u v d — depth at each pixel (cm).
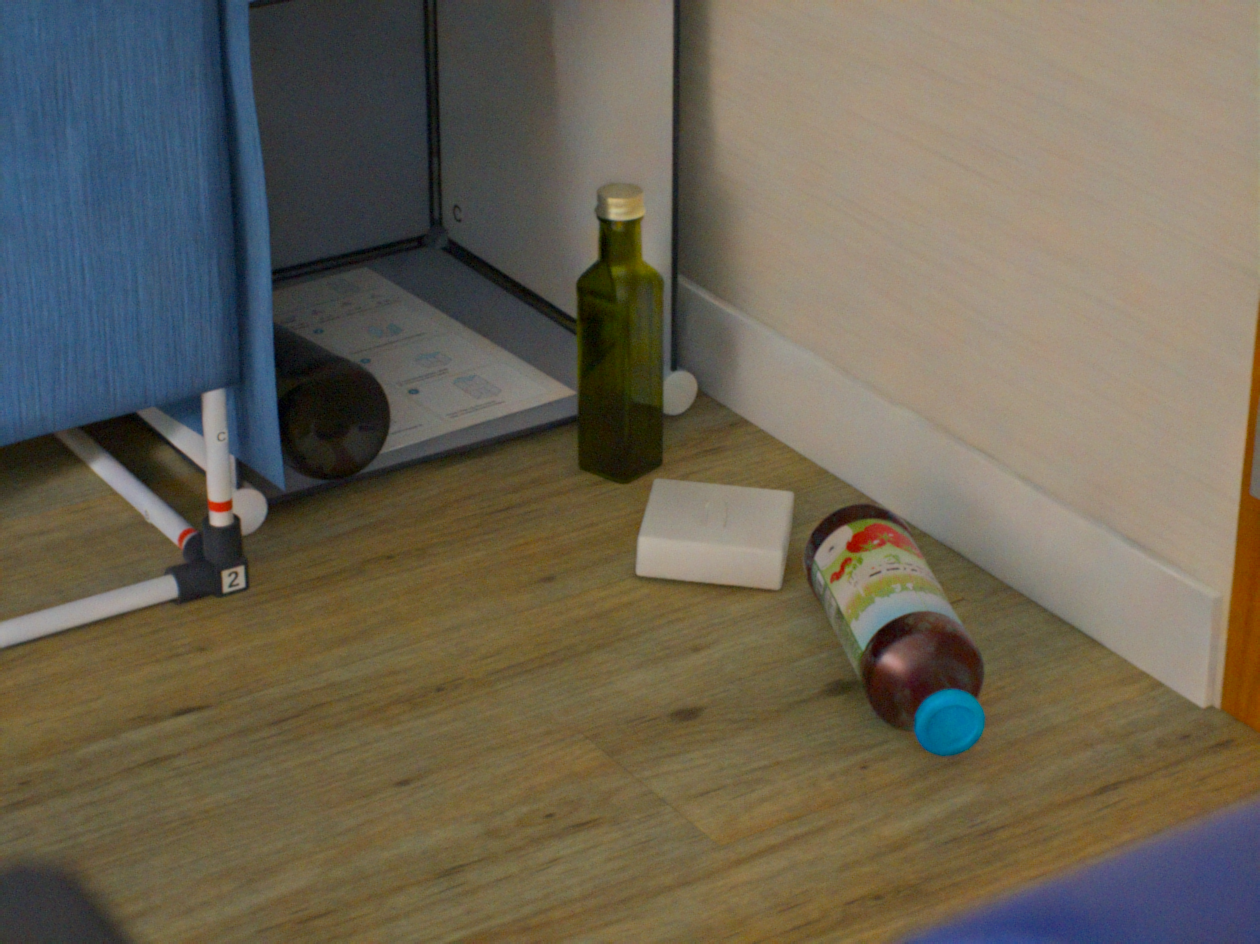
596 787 192.7
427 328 248.6
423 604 213.2
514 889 183.0
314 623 210.8
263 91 251.0
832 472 230.4
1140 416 200.5
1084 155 199.0
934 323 216.8
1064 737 197.9
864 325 224.0
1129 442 202.1
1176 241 193.6
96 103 194.8
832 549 206.8
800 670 205.3
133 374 203.6
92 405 203.0
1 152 192.6
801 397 231.4
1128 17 192.3
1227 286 190.6
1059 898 8.7
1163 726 199.1
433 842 187.3
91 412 203.2
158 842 187.3
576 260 246.7
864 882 183.6
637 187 222.6
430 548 220.3
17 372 198.7
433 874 184.3
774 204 229.9
